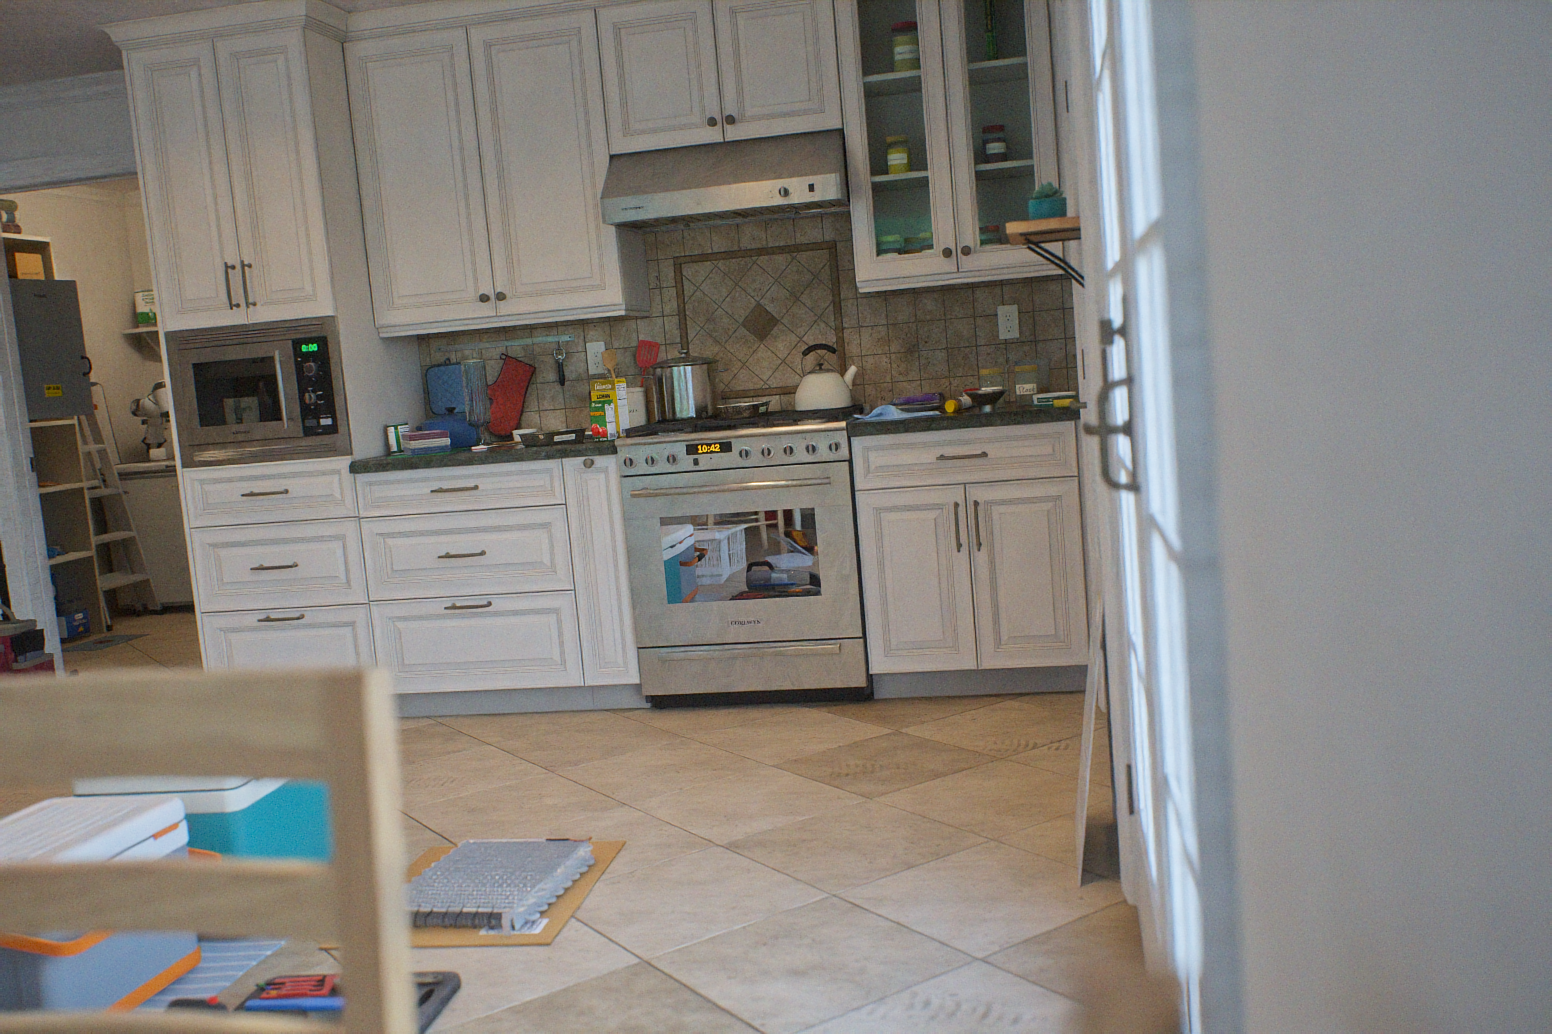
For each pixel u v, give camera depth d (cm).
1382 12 39.1
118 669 647.4
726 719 461.7
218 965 293.6
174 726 100.8
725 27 474.3
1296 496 58.7
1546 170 27.2
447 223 500.0
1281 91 56.0
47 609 595.0
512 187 494.1
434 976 270.8
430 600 488.0
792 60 471.4
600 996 264.4
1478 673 33.9
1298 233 54.3
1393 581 42.2
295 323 485.0
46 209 789.5
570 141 488.4
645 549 468.2
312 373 483.5
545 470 475.2
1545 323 27.8
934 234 470.3
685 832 353.3
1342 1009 55.6
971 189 466.0
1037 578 449.5
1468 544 34.1
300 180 478.5
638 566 469.4
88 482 789.7
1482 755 34.0
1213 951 93.2
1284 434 60.7
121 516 801.3
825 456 454.2
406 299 506.9
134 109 486.1
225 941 306.6
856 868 318.7
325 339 483.3
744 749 424.2
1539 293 28.0
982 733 419.3
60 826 276.2
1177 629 155.7
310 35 477.5
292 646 500.0
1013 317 500.0
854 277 510.2
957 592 454.7
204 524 500.4
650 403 529.6
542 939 291.5
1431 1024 41.0
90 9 462.3
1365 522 45.6
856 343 512.9
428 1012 257.6
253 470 494.7
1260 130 62.0
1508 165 29.4
